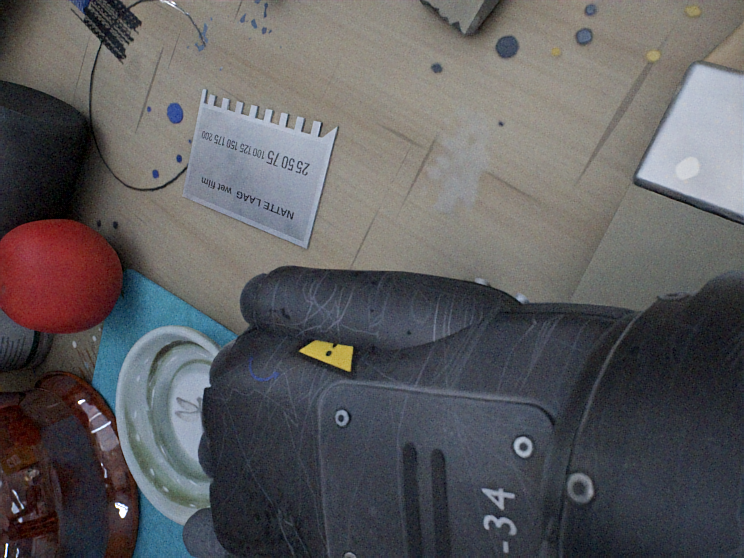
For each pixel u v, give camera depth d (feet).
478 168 0.678
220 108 0.886
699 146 0.512
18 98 0.972
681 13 0.559
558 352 0.266
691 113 0.514
